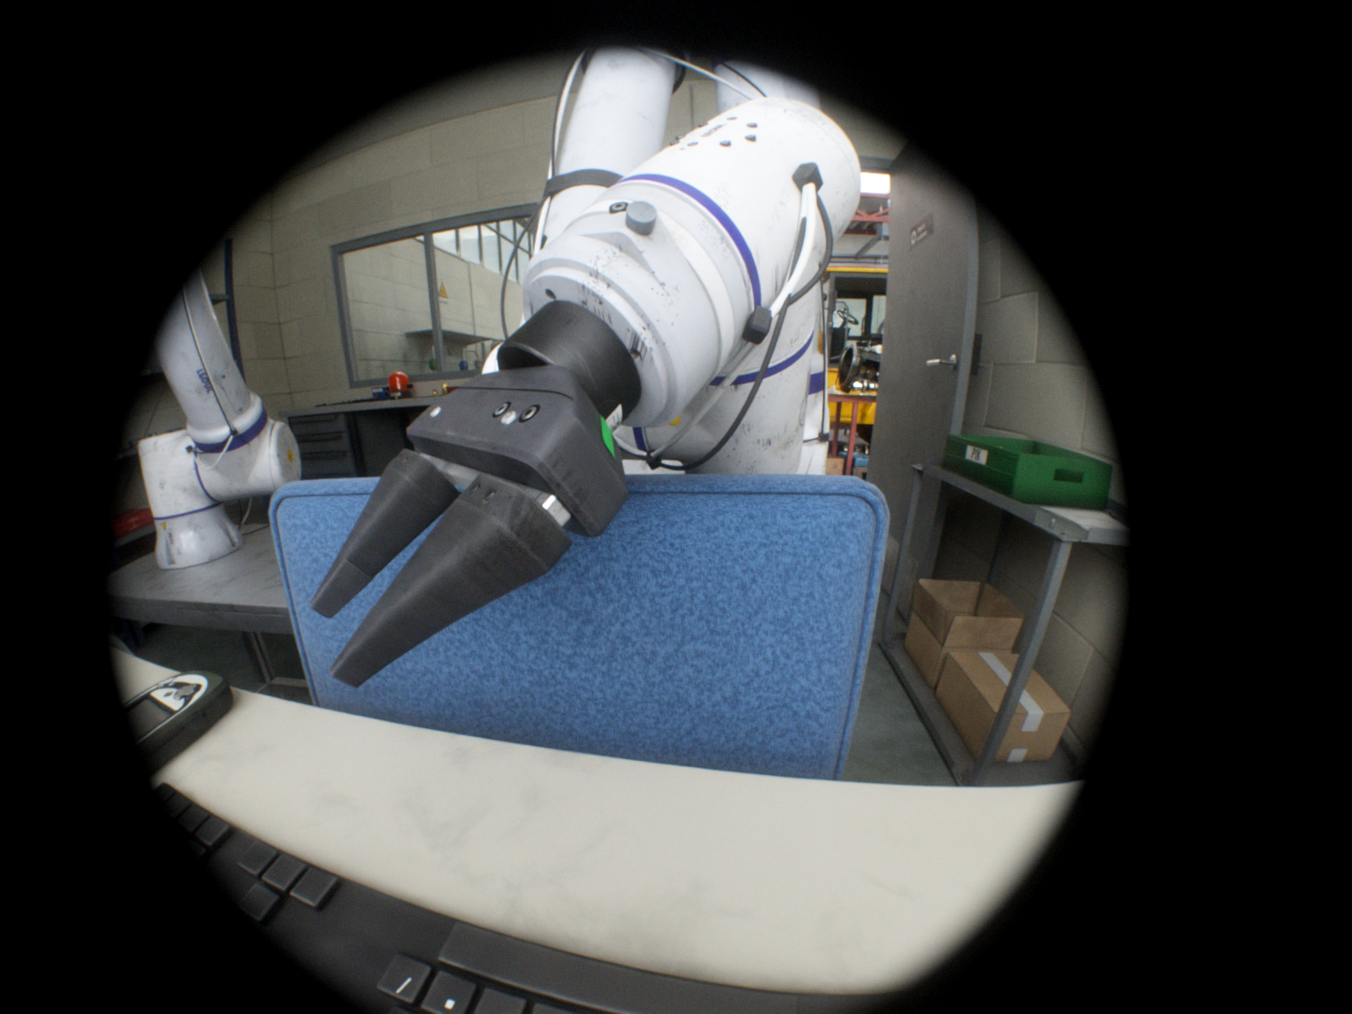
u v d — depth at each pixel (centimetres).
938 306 154.6
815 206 18.0
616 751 31.5
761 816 22.4
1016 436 143.1
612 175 34.2
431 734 28.7
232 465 82.0
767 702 28.4
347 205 248.9
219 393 71.9
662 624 27.5
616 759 26.6
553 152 35.3
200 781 23.6
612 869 20.0
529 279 18.6
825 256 18.4
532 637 29.5
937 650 136.3
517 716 31.6
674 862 20.3
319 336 285.5
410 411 287.2
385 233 254.0
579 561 27.2
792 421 29.9
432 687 31.5
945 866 18.5
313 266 267.8
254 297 263.2
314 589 30.8
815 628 26.9
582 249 15.8
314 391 301.5
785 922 17.2
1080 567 110.5
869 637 27.4
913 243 173.1
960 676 121.2
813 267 21.8
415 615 13.5
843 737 29.6
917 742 120.9
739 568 26.2
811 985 14.6
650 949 16.6
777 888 18.7
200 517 86.5
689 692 29.2
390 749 27.4
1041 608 80.3
